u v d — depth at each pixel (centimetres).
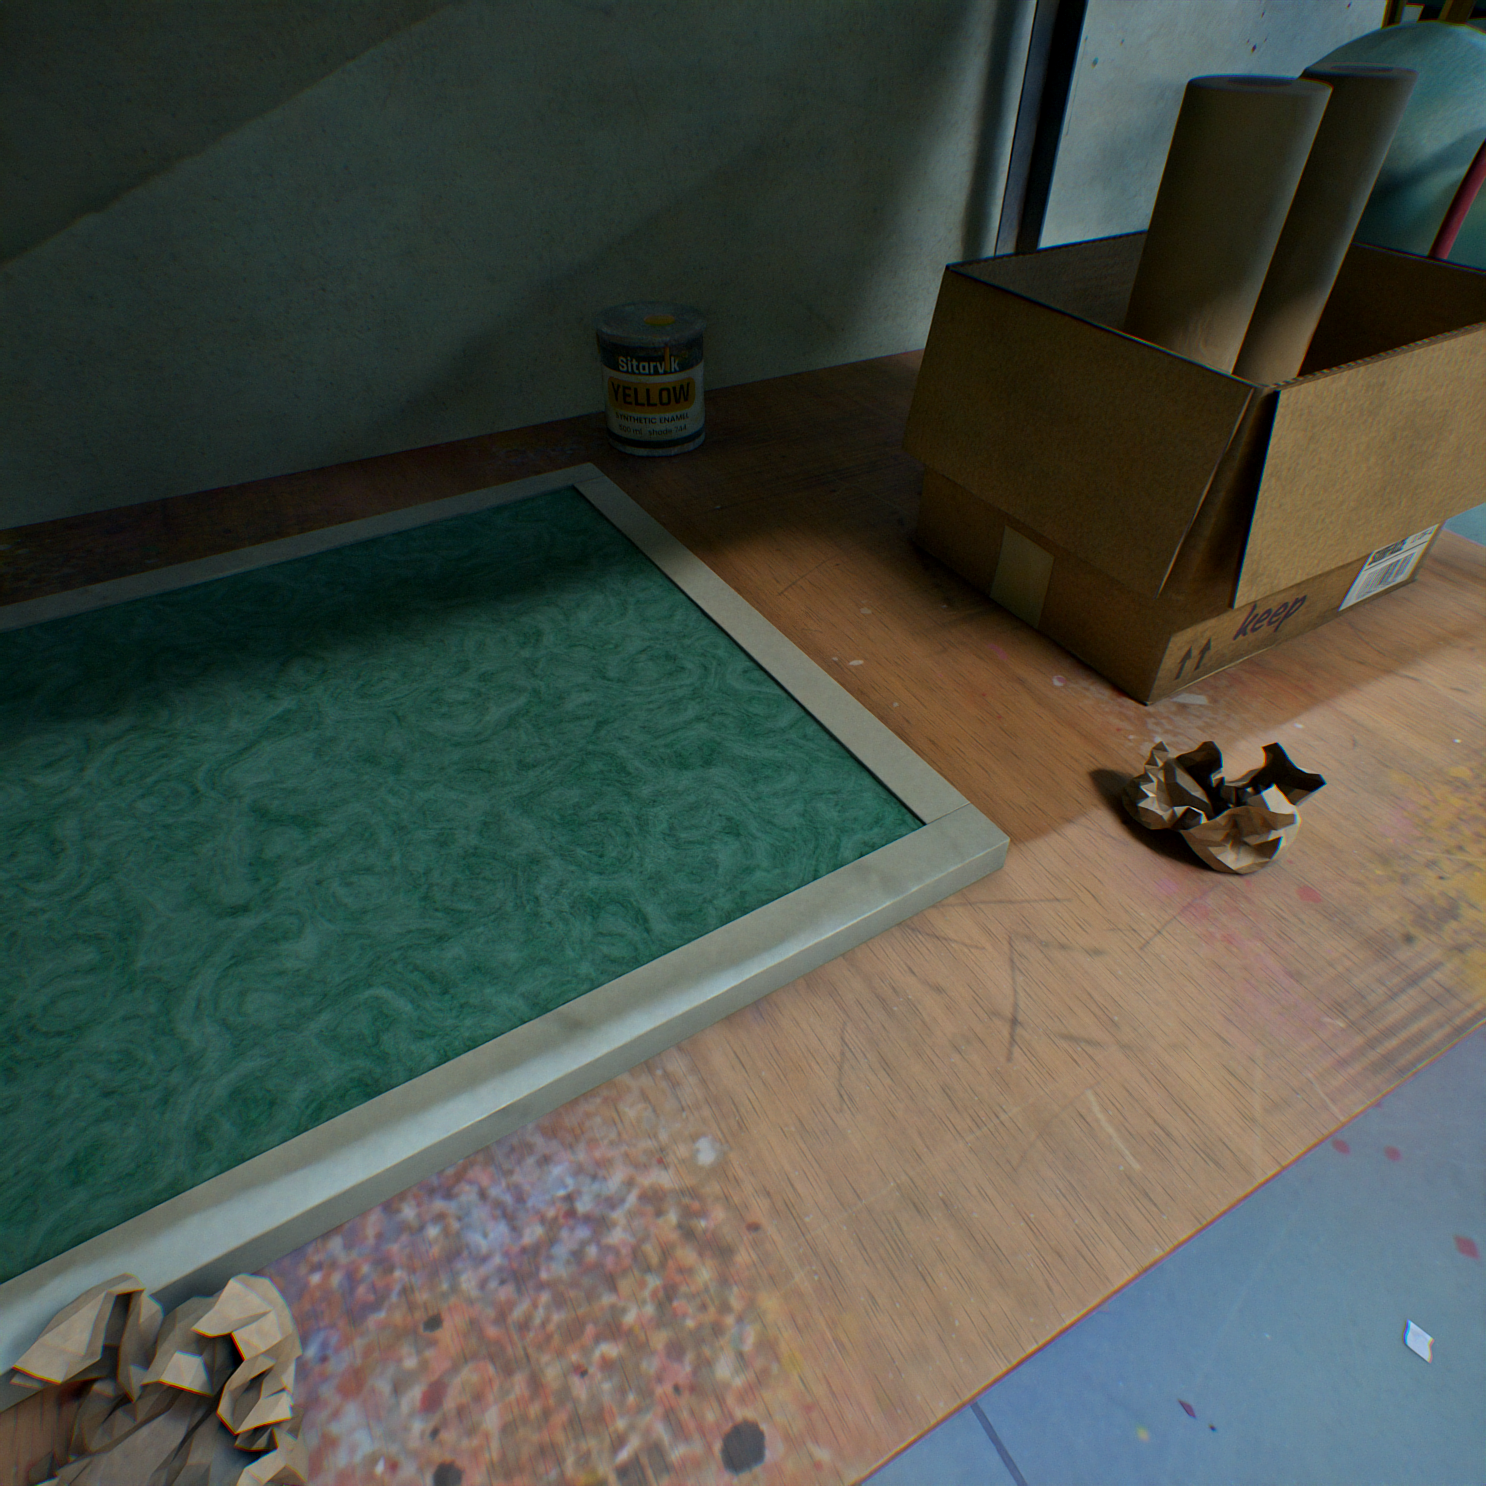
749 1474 29.5
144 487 81.5
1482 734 56.9
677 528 74.8
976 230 107.7
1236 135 49.4
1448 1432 48.0
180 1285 31.8
